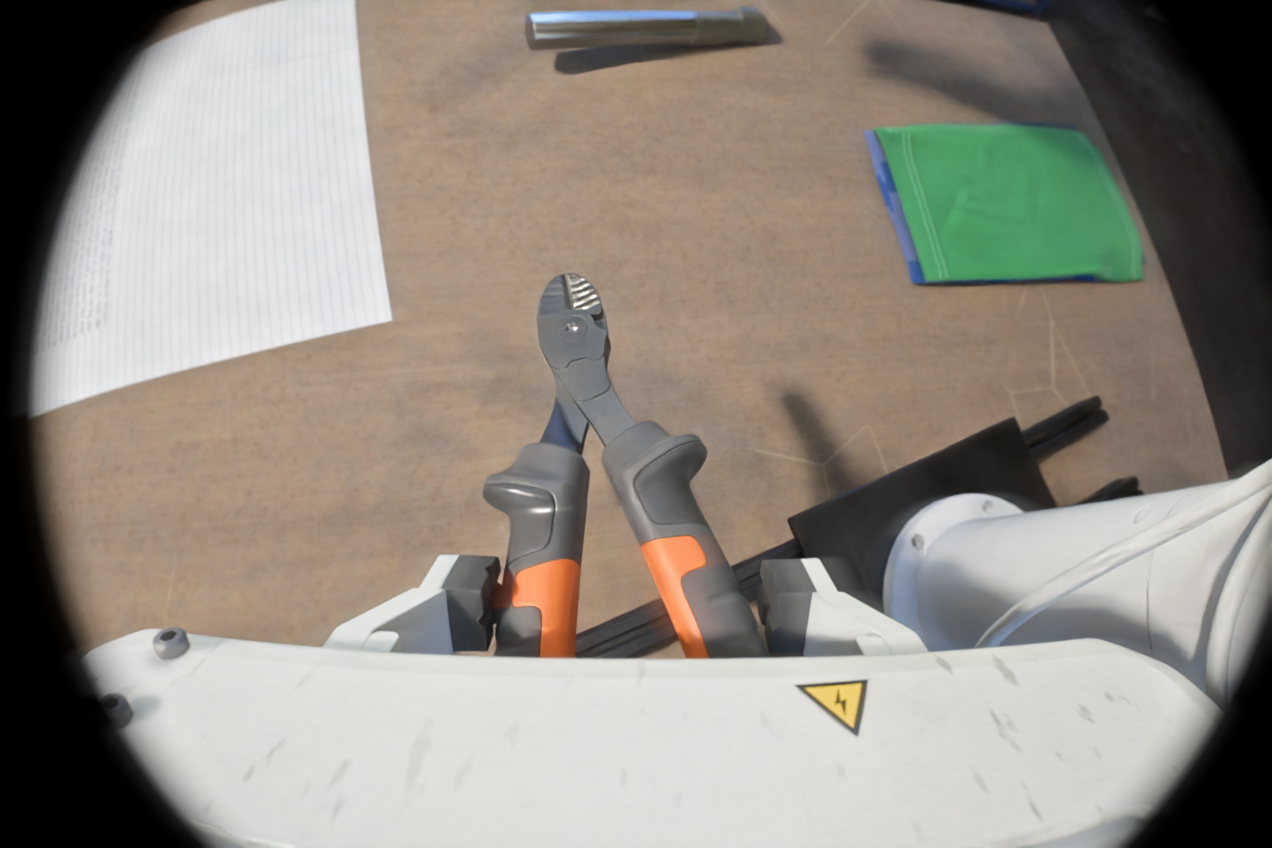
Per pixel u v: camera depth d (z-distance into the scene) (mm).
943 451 342
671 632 295
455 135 379
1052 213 428
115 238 320
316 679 81
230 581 283
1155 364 426
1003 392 392
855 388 373
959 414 381
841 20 472
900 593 303
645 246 377
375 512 306
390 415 322
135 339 307
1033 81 497
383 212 355
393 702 79
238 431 305
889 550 319
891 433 369
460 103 386
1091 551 200
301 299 331
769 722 79
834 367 375
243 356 316
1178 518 156
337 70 379
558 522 140
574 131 394
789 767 72
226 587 282
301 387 318
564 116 396
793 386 367
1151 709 77
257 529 293
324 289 335
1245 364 1507
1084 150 459
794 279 389
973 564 265
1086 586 194
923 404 378
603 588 315
